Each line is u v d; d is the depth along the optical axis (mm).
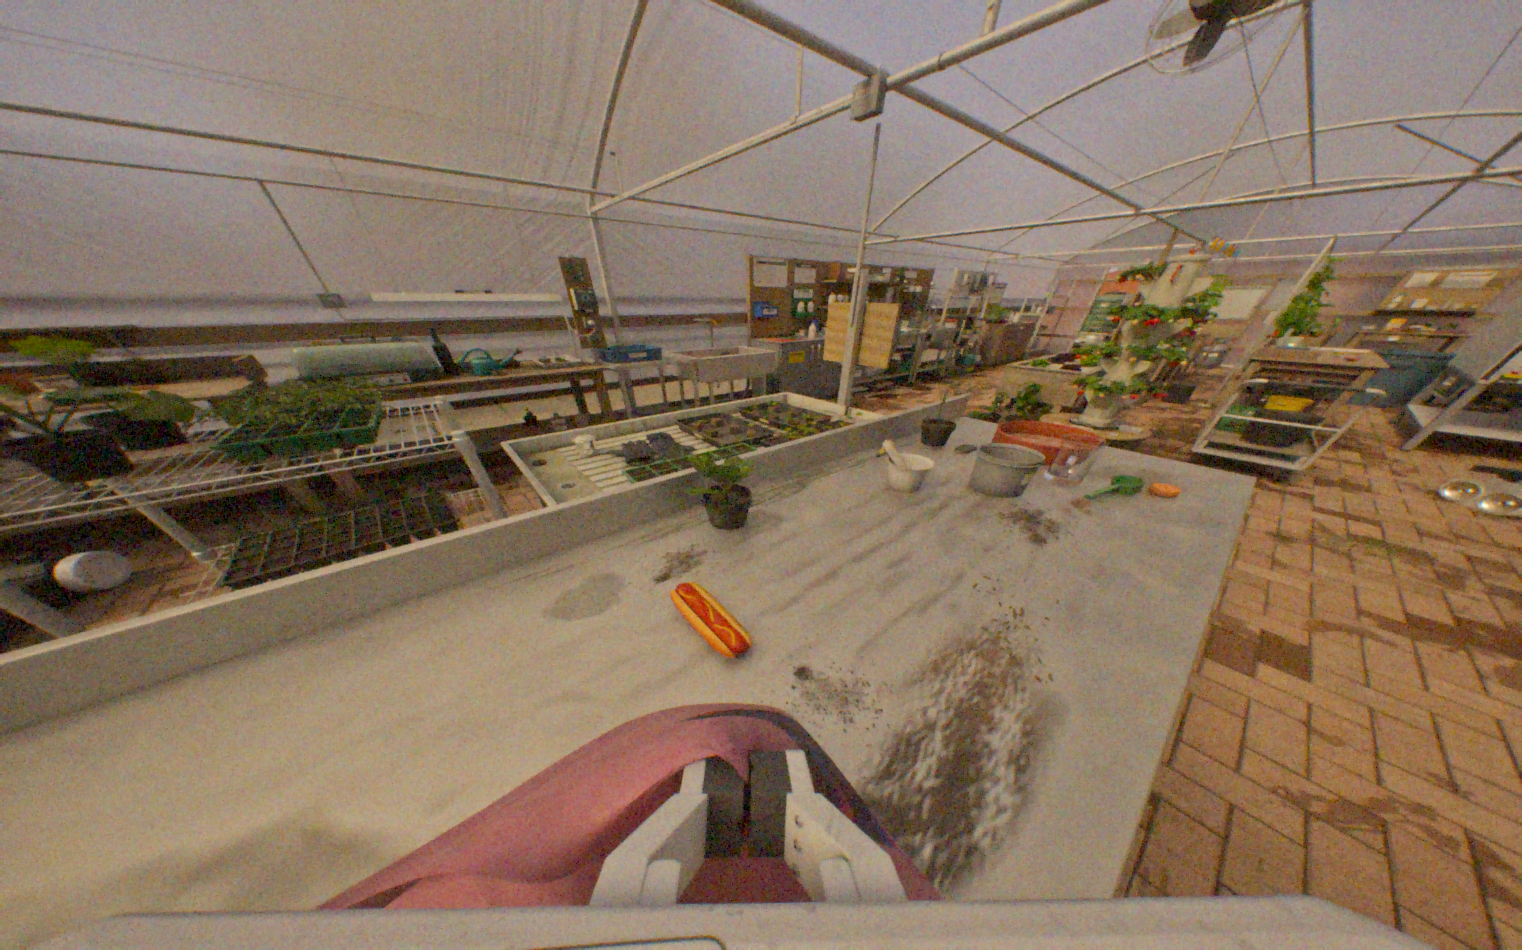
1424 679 1212
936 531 704
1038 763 353
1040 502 804
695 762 99
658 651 464
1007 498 820
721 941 54
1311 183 5361
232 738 372
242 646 454
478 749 363
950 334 5365
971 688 420
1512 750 1021
